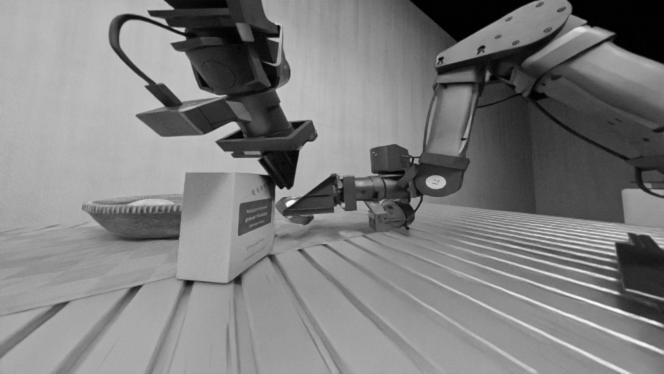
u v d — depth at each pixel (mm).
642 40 1739
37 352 102
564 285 172
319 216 499
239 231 186
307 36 876
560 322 126
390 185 292
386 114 1146
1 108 423
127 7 548
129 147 531
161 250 250
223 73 148
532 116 3065
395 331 119
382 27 1180
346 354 102
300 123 231
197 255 176
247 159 698
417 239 306
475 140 1853
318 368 94
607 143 2433
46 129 455
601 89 170
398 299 150
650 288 135
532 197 2895
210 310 136
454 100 243
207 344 108
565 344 110
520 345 108
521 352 104
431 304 144
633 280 146
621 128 178
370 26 1119
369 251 258
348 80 996
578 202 2610
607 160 2426
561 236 328
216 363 96
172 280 176
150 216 263
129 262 213
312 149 851
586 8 1423
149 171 550
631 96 158
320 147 874
